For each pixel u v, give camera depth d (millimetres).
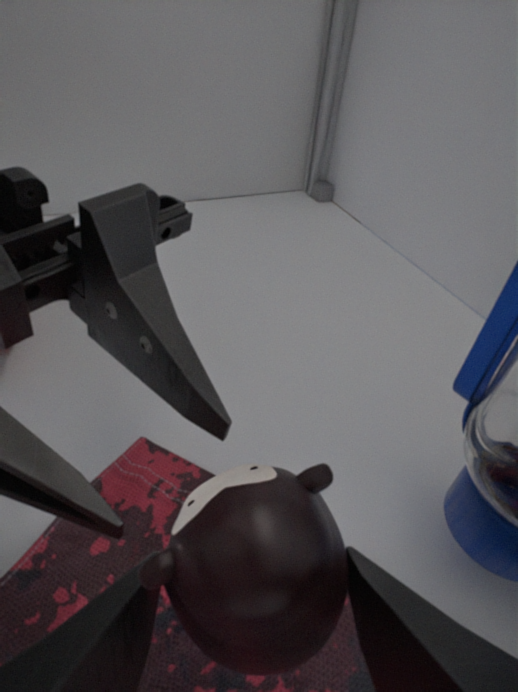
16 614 162
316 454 232
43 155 389
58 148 390
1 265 125
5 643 153
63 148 392
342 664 141
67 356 276
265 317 321
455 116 326
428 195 366
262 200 486
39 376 261
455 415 261
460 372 163
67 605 168
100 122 390
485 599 183
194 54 386
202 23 374
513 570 165
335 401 262
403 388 275
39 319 301
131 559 182
